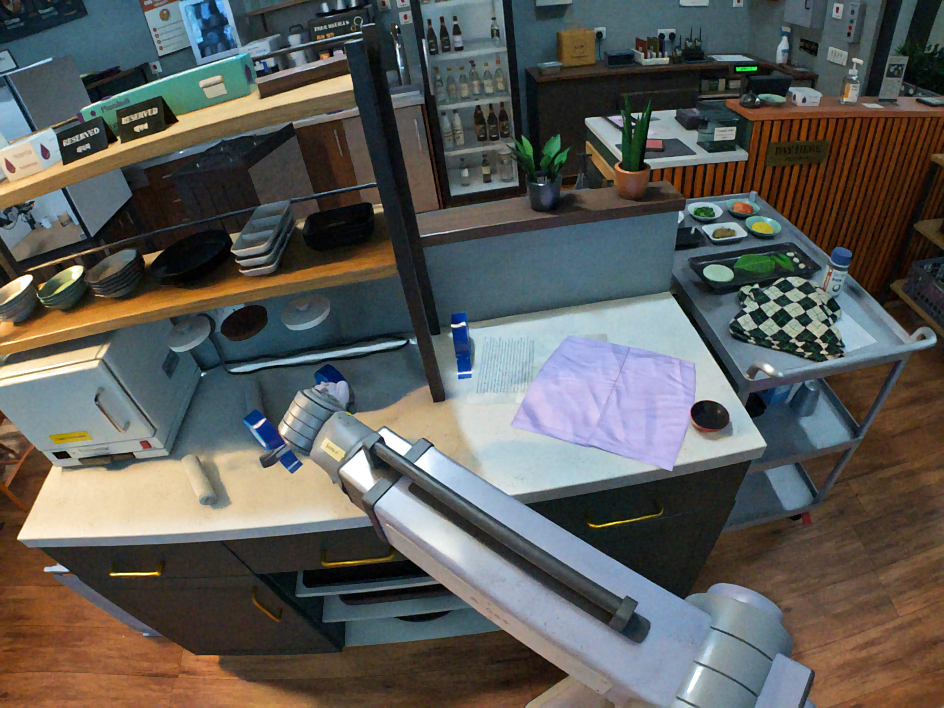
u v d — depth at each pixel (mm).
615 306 1201
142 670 1420
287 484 915
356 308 1163
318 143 3099
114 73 2947
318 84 693
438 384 1003
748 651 350
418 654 1452
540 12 3254
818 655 1259
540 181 1064
